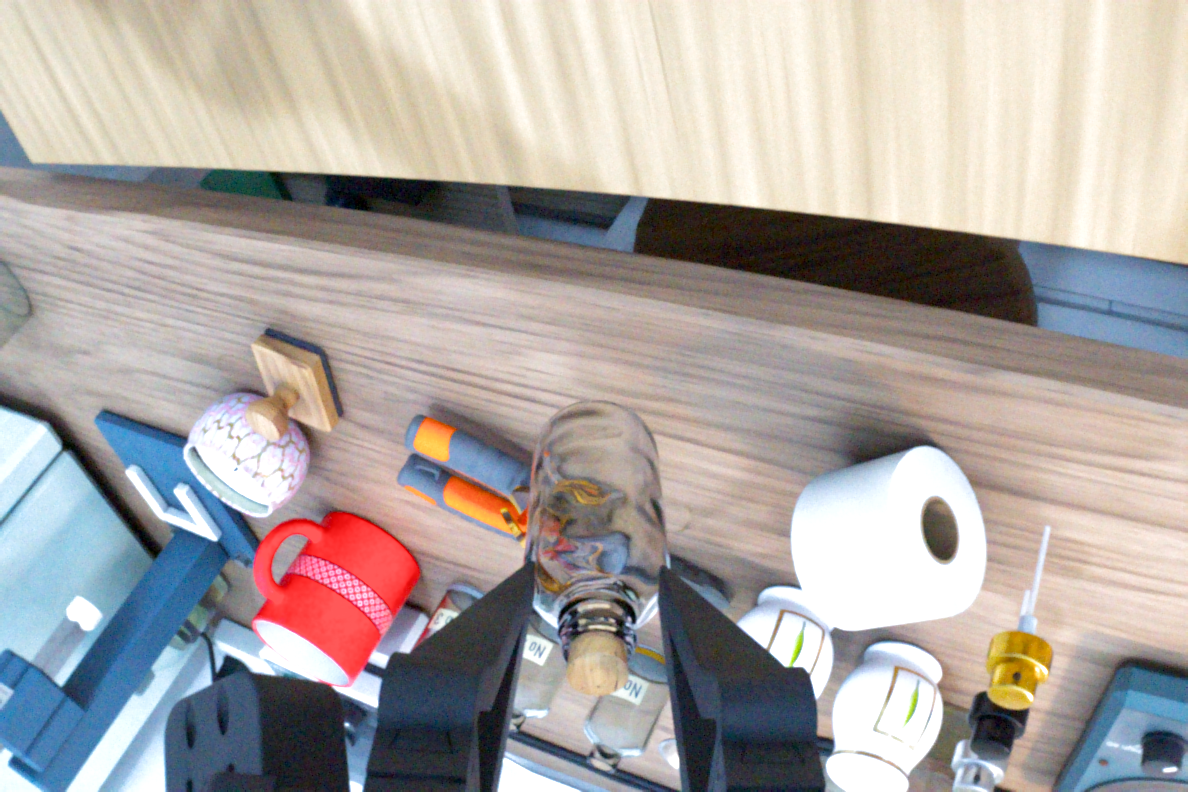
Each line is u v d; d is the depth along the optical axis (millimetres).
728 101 344
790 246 725
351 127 434
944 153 321
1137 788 463
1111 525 381
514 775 944
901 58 303
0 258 647
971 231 338
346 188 1043
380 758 185
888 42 301
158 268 556
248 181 1170
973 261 659
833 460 428
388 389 542
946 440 389
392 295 477
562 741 849
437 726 193
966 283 676
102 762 921
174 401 682
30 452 788
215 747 226
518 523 548
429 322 480
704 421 446
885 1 291
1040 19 272
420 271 454
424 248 457
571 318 434
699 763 227
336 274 484
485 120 398
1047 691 486
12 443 787
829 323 384
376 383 542
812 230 705
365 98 417
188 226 512
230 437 581
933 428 388
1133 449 348
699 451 464
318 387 545
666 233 764
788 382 405
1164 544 375
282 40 410
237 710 224
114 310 622
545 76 369
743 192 371
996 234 335
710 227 743
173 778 235
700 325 403
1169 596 395
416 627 739
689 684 225
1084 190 306
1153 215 300
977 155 316
